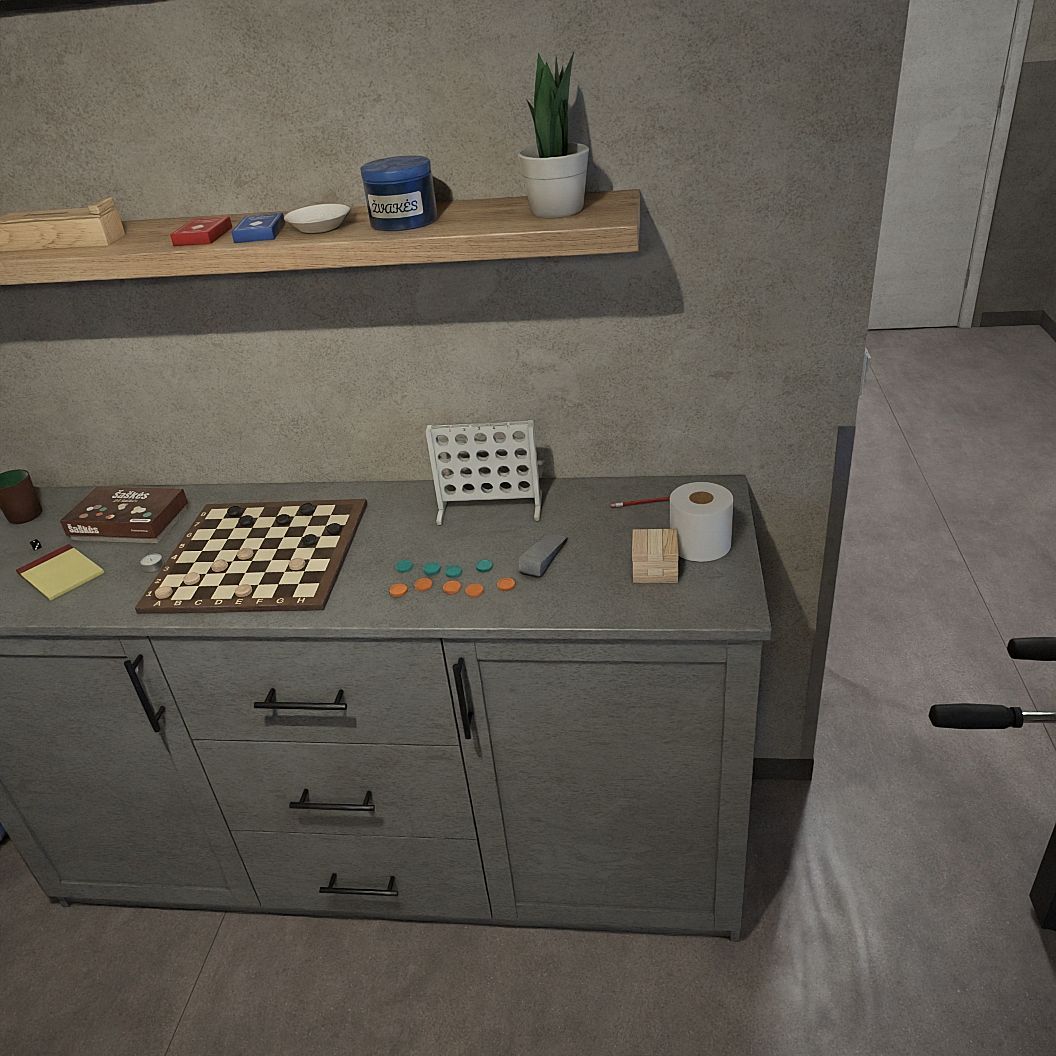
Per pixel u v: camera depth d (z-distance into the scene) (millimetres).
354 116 1511
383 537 1728
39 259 1480
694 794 1676
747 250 1564
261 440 1892
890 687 2522
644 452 1809
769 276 1585
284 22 1443
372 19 1427
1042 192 4115
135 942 2066
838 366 1664
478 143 1514
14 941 2095
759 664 1471
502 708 1604
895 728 2397
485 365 1740
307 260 1430
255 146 1556
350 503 1815
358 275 1666
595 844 1790
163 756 1783
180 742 1741
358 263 1424
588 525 1702
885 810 2187
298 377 1799
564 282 1632
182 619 1568
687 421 1760
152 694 1672
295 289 1695
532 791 1721
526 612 1503
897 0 1337
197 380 1828
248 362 1793
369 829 1829
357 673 1583
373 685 1596
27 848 2002
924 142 4054
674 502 1561
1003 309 4428
